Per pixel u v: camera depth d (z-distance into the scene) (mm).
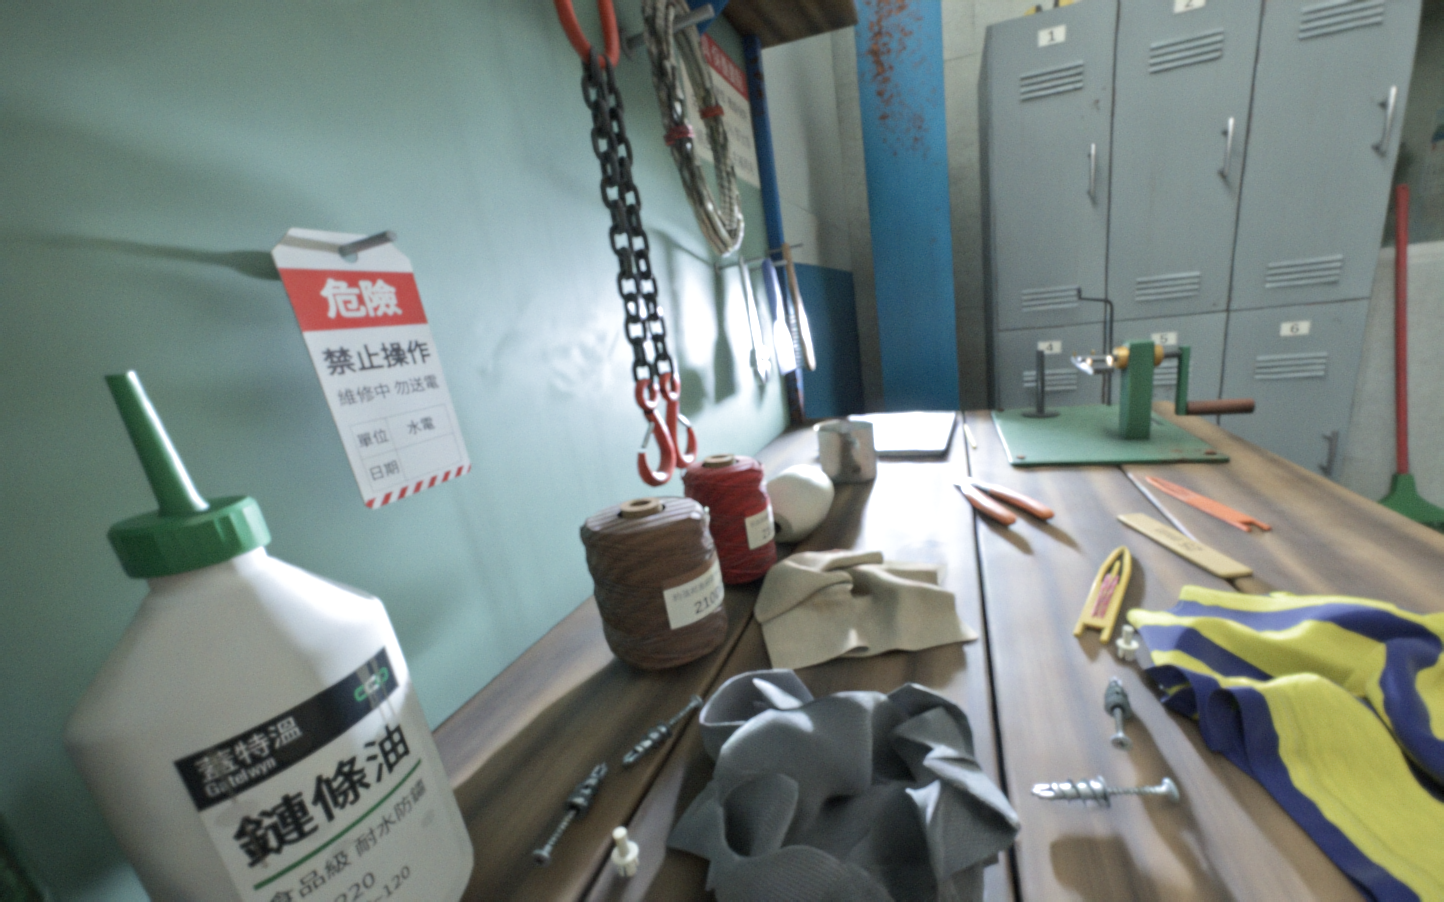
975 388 2202
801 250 1445
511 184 453
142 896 239
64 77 227
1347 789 261
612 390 577
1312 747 269
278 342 291
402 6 369
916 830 248
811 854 217
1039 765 291
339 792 204
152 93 252
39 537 216
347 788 207
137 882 238
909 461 845
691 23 603
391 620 342
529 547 456
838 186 1999
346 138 329
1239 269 1467
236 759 181
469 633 396
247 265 280
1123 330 1583
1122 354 774
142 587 241
